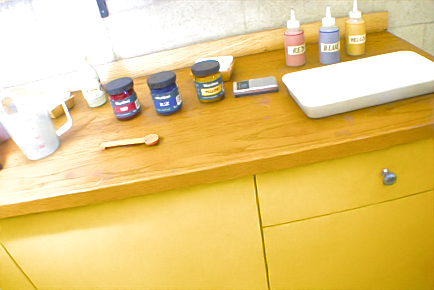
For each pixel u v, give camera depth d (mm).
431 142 701
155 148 747
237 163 651
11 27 1052
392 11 1103
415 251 906
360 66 841
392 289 1003
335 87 823
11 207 677
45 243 787
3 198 688
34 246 791
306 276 917
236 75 1010
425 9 1102
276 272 896
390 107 708
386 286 989
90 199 676
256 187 741
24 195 684
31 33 1069
